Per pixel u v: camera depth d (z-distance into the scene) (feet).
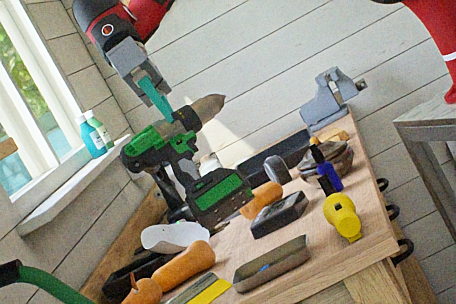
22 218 6.720
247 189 6.001
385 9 10.428
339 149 7.150
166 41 10.610
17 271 5.014
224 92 10.662
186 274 6.618
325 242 5.774
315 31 10.505
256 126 10.700
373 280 5.562
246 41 10.562
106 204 8.588
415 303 8.747
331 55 10.535
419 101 10.560
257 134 10.714
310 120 9.964
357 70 10.545
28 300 6.176
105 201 8.604
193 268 6.613
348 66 10.544
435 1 7.306
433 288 10.873
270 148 9.536
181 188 9.282
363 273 5.559
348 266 5.473
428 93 10.541
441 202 7.933
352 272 5.477
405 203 10.742
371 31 10.472
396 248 5.442
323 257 5.503
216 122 10.718
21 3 9.218
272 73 10.601
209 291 5.924
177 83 10.675
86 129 8.614
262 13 10.506
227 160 10.777
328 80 9.788
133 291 6.338
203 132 10.743
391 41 10.477
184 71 10.650
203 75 10.646
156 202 9.925
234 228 7.484
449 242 10.782
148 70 6.441
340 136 8.446
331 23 10.482
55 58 9.379
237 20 10.533
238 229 7.375
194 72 10.646
